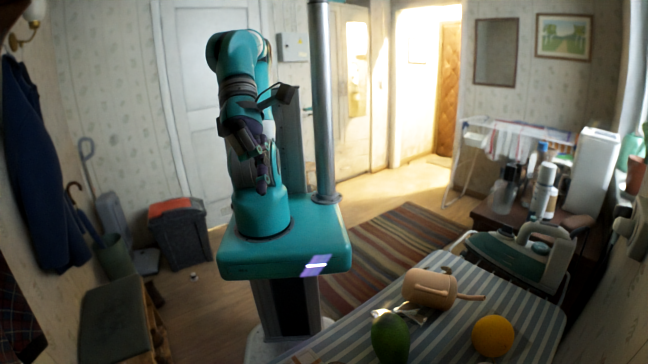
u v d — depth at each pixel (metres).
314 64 0.597
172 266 1.773
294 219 0.650
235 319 1.426
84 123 1.486
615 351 0.231
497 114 2.282
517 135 1.789
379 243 2.075
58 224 0.734
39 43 0.962
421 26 3.258
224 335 1.316
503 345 0.326
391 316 0.387
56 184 0.734
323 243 0.554
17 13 0.537
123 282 1.079
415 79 3.472
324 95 0.622
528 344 0.362
